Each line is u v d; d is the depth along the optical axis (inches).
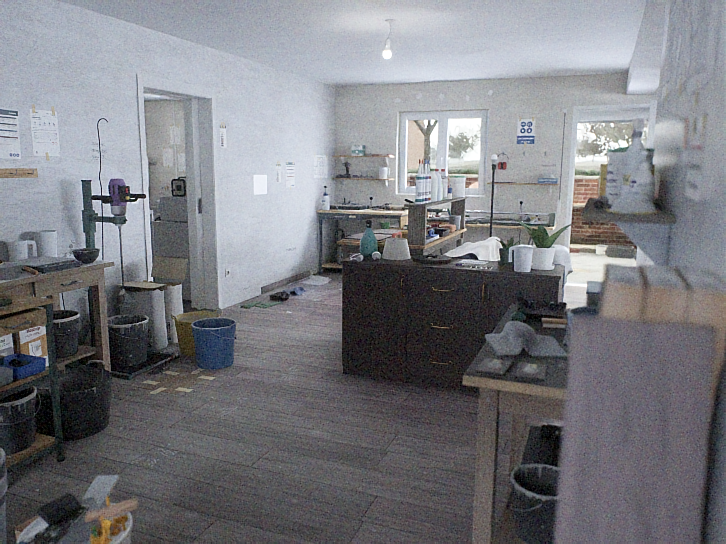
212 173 223.18
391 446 119.52
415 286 148.85
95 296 149.39
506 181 291.52
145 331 166.04
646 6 151.57
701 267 45.34
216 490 102.74
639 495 35.23
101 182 173.67
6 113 144.50
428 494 102.01
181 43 201.64
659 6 121.10
